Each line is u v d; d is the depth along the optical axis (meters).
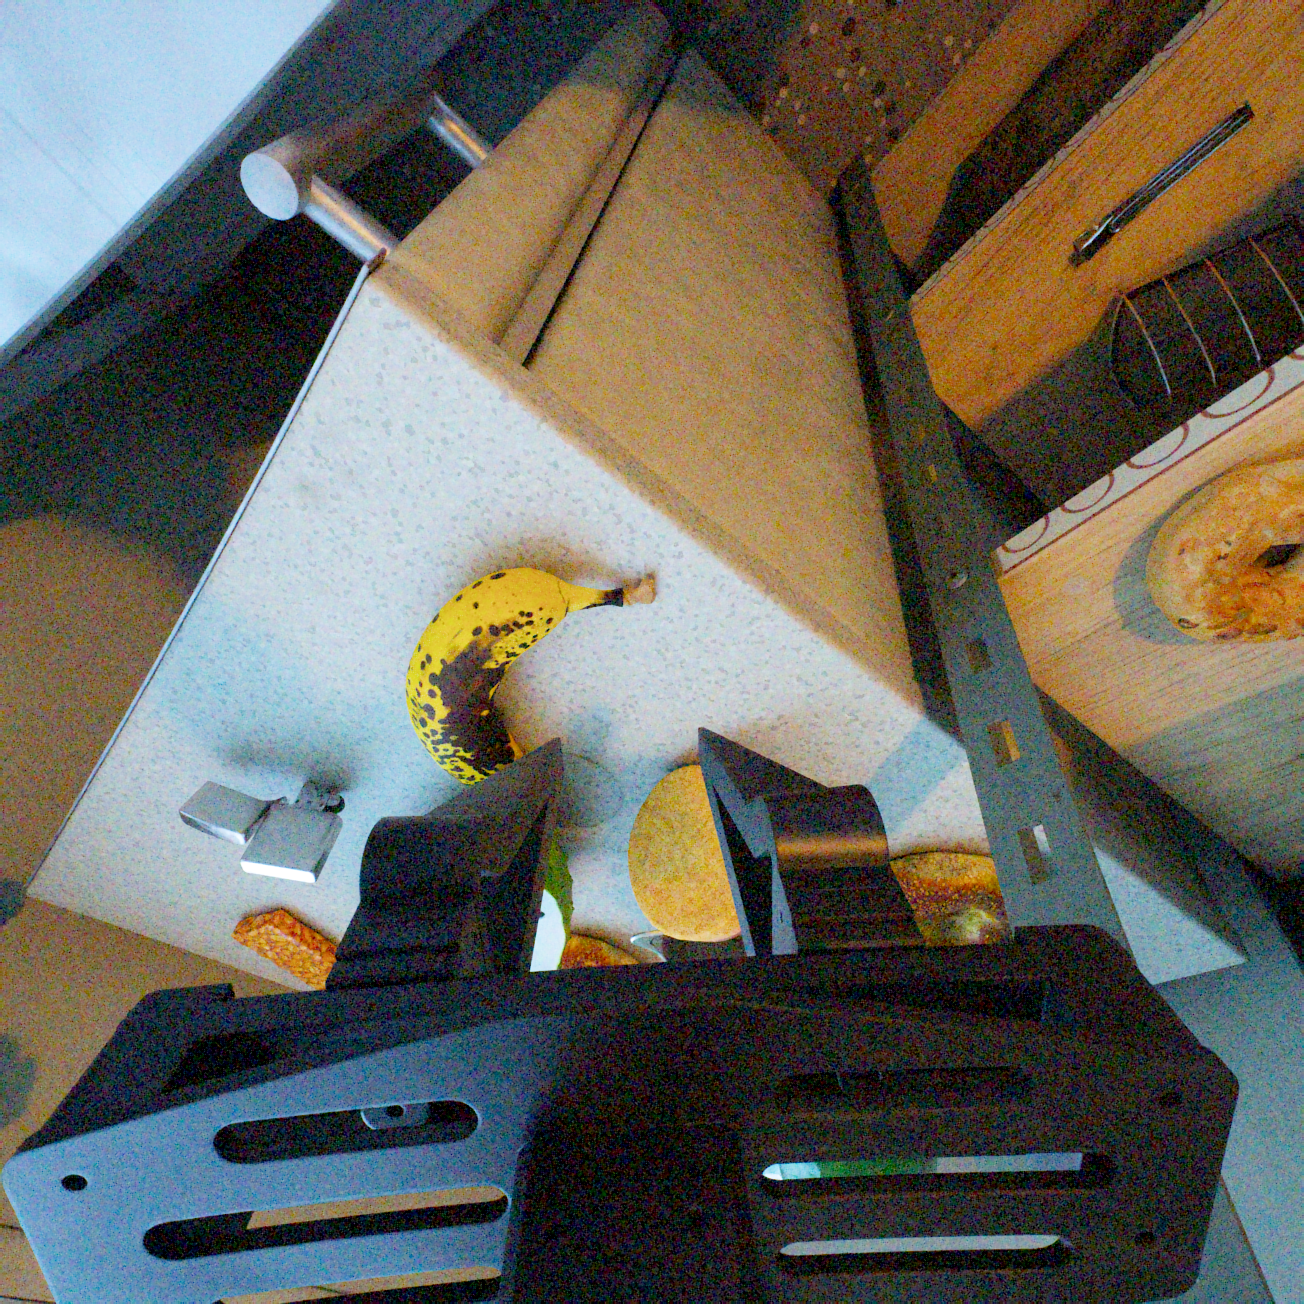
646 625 0.342
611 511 0.305
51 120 0.362
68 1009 0.608
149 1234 0.109
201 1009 0.119
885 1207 0.110
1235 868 0.526
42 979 0.607
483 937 0.141
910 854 0.435
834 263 0.790
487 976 0.124
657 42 0.759
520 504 0.307
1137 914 0.448
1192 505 0.324
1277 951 0.488
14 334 0.431
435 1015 0.115
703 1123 0.104
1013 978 0.115
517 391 0.278
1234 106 0.515
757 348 0.491
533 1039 0.097
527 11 0.893
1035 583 0.366
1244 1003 0.487
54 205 0.385
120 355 0.943
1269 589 0.338
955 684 0.345
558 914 0.399
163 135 0.359
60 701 0.709
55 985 0.610
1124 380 0.626
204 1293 0.112
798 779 0.167
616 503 0.302
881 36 0.876
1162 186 0.541
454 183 1.007
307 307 1.133
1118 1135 0.106
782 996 0.098
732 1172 0.098
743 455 0.388
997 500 0.712
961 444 0.739
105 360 0.926
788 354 0.528
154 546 0.841
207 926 0.581
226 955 0.611
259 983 0.691
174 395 0.961
